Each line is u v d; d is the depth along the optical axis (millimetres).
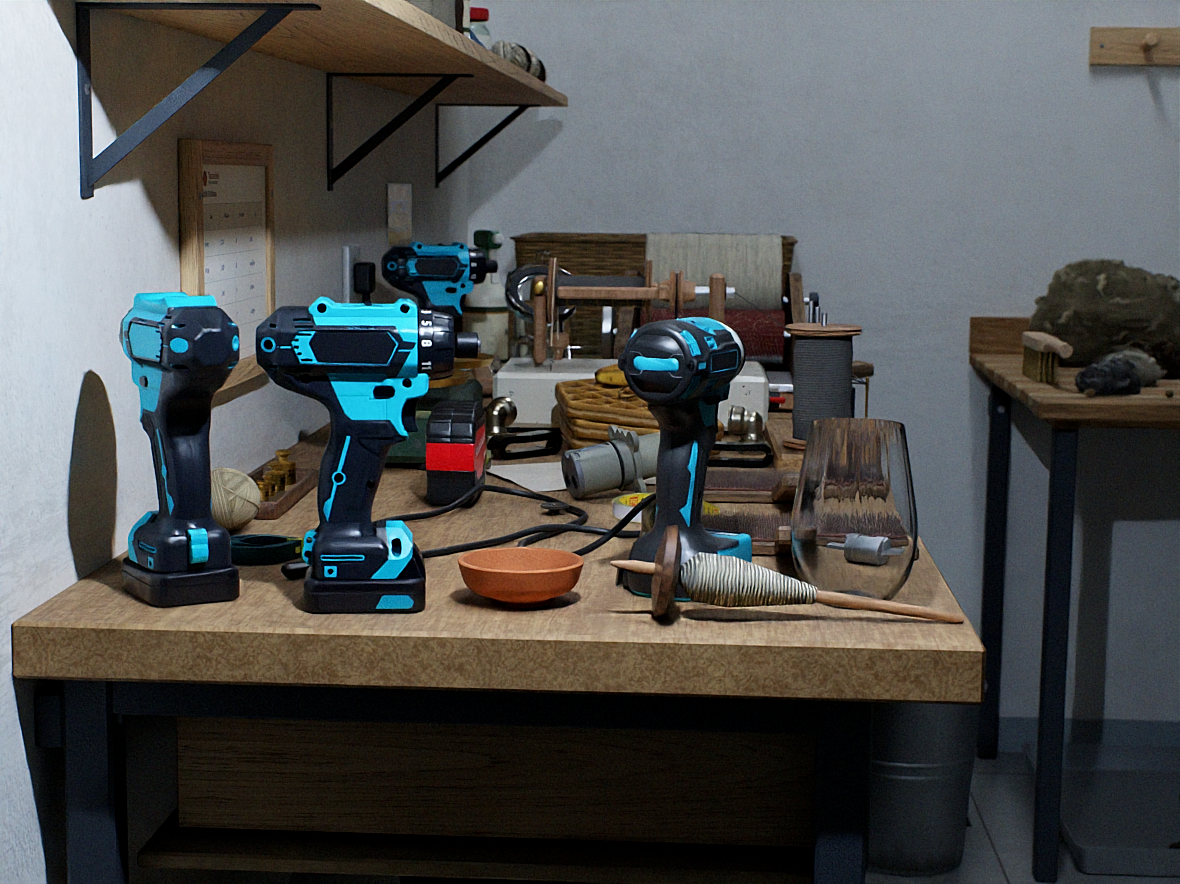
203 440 1347
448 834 1381
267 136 2007
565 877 1366
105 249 1477
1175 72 3560
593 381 2212
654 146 3638
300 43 1801
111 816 1346
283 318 1301
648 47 3614
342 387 1312
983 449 3678
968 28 3573
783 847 1409
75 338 1411
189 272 1682
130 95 1532
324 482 1324
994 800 3452
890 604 1311
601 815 1372
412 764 1375
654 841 1372
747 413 2113
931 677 1254
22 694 1315
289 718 1329
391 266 2490
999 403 3605
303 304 2201
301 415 2202
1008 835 3267
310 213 2230
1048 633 2992
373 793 1380
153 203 1601
